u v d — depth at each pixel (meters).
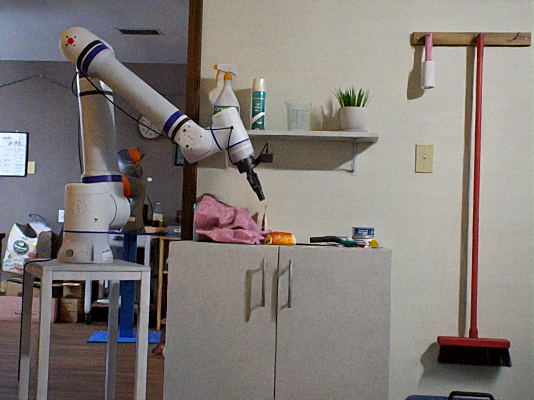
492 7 3.084
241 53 3.174
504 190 3.051
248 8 3.179
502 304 3.034
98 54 2.805
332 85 3.133
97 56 2.803
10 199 7.421
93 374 4.646
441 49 3.096
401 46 3.112
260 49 3.167
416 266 3.072
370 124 3.112
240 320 2.728
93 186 2.751
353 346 2.687
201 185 3.168
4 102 7.465
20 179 7.420
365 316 2.687
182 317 2.749
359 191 3.105
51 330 6.415
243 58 3.172
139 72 7.349
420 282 3.068
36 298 6.882
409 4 3.116
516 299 3.030
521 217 3.040
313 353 2.699
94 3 5.413
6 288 7.111
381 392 2.671
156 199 7.285
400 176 3.092
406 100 3.102
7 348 5.474
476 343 2.959
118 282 3.065
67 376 4.565
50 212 7.378
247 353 2.721
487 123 3.067
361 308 2.689
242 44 3.175
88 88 2.950
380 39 3.122
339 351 2.691
